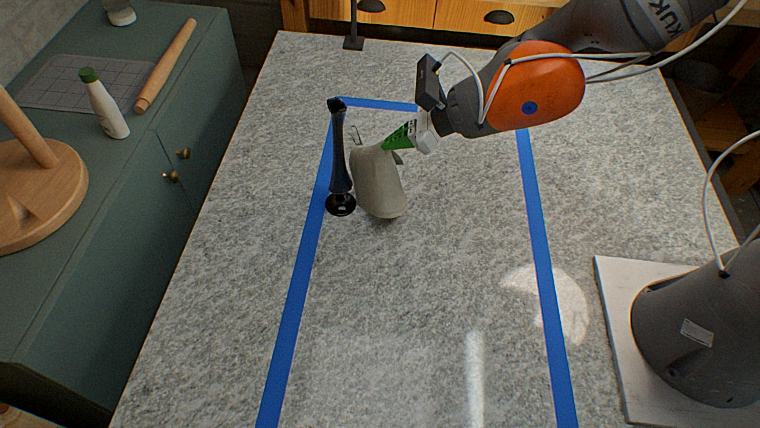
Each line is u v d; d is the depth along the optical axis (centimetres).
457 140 111.6
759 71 218.8
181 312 82.1
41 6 121.5
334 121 77.8
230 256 89.5
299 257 89.9
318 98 119.5
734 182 199.3
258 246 91.2
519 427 72.2
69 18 132.2
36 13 120.2
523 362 78.6
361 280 87.3
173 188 117.7
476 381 76.4
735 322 64.1
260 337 79.8
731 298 64.5
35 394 92.9
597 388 76.3
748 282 63.9
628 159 109.6
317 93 120.7
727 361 67.7
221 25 136.4
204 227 93.5
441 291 86.4
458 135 112.7
